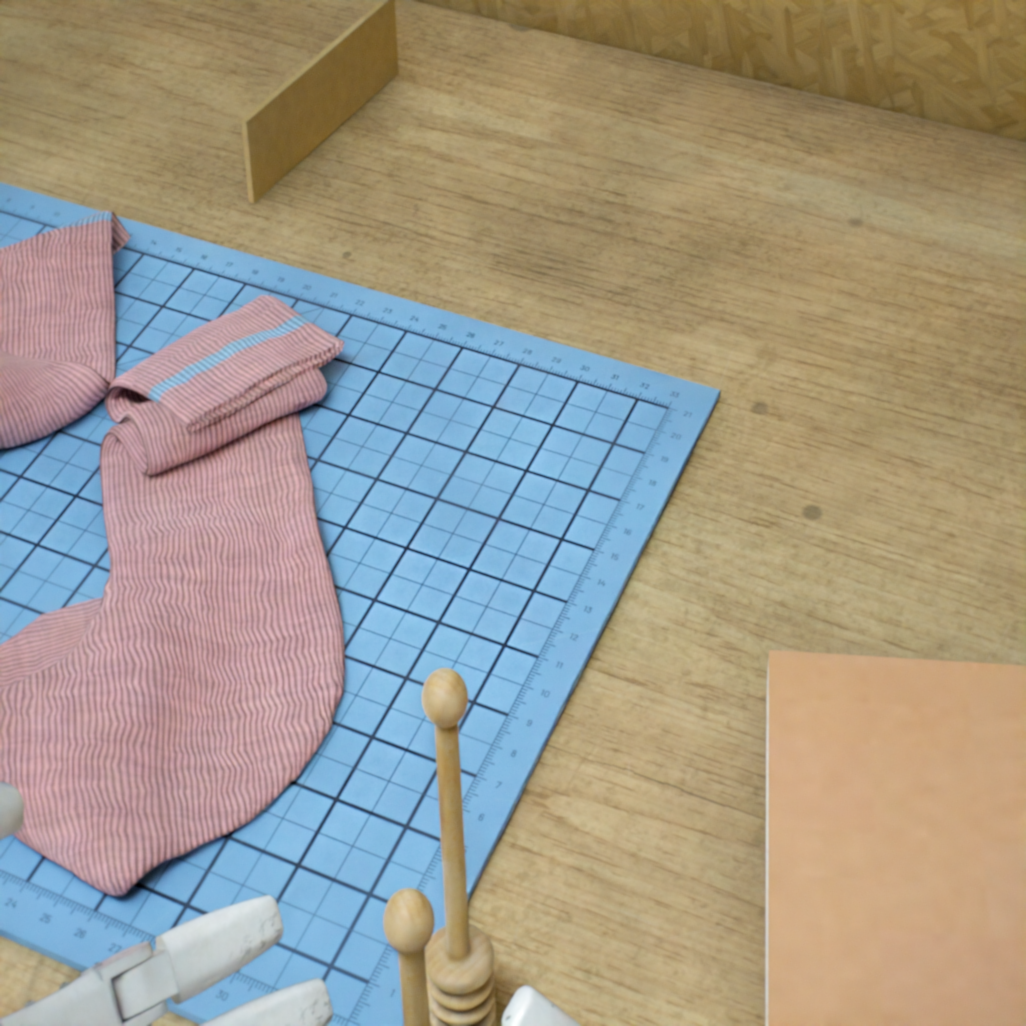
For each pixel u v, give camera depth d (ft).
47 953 2.001
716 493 2.461
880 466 2.487
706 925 2.010
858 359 2.636
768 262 2.793
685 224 2.862
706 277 2.772
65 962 1.995
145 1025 1.558
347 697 2.225
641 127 3.044
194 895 2.040
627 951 1.991
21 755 2.079
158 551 2.329
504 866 2.069
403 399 2.587
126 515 2.419
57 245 2.765
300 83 2.952
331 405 2.583
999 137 2.998
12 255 2.753
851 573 2.356
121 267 2.809
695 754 2.168
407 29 3.270
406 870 2.055
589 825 2.104
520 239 2.848
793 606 2.321
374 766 2.154
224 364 2.545
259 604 2.311
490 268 2.802
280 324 2.632
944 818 2.024
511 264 2.807
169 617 2.244
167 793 2.096
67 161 3.024
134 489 2.460
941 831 2.013
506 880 2.057
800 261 2.792
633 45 3.210
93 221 2.800
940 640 2.276
